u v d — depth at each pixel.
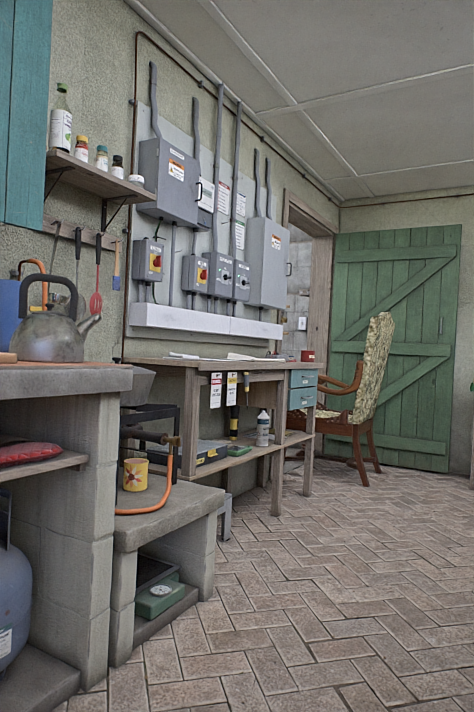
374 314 4.149
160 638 1.527
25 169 1.444
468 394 3.932
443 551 2.326
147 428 2.280
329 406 4.357
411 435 4.003
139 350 2.204
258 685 1.335
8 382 0.999
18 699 1.164
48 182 1.744
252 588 1.869
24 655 1.328
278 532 2.464
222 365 2.044
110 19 1.959
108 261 2.012
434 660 1.479
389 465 4.134
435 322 3.926
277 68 2.456
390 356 4.098
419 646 1.548
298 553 2.218
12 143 1.410
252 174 3.035
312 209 3.866
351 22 2.090
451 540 2.475
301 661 1.443
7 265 1.619
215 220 2.611
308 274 4.637
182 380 2.503
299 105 2.791
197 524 1.767
